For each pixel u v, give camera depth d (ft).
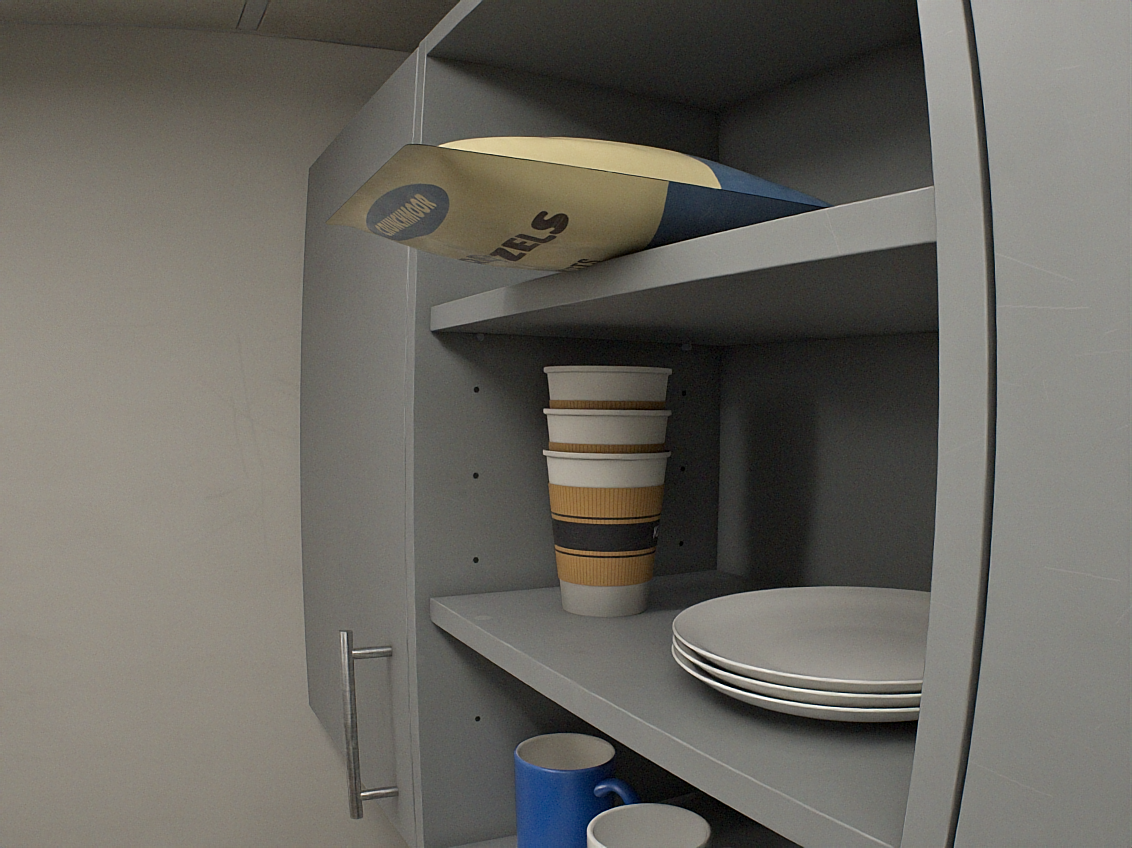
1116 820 0.584
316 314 3.120
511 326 1.987
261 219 3.287
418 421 2.131
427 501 2.148
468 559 2.203
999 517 0.723
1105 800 0.597
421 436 2.136
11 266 2.812
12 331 2.828
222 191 3.205
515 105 2.223
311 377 3.185
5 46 2.715
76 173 2.915
